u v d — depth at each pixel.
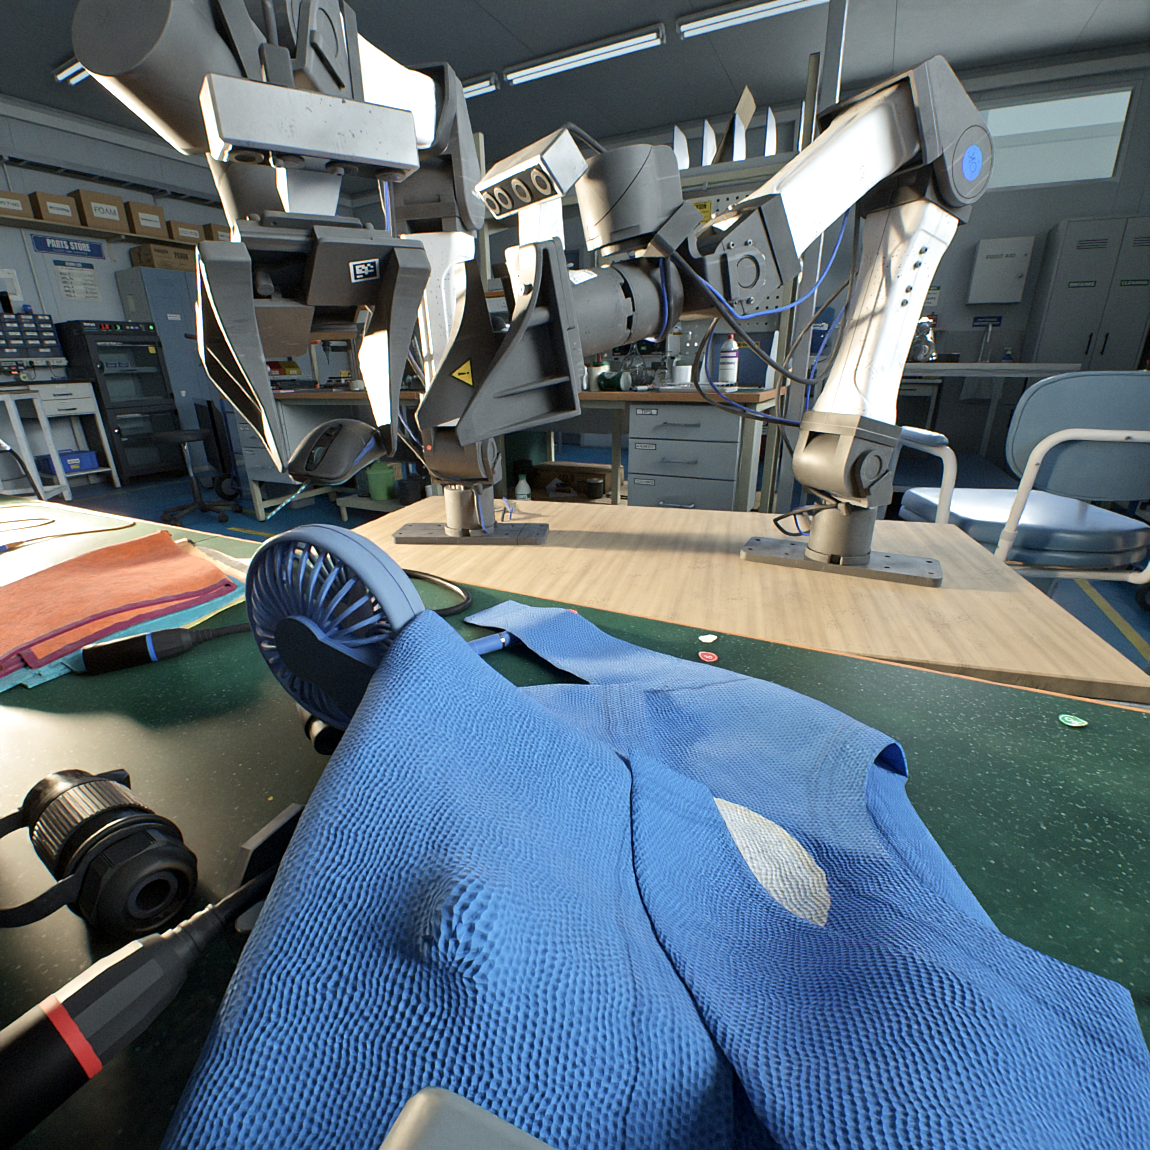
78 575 0.417
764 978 0.133
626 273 0.387
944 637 0.443
